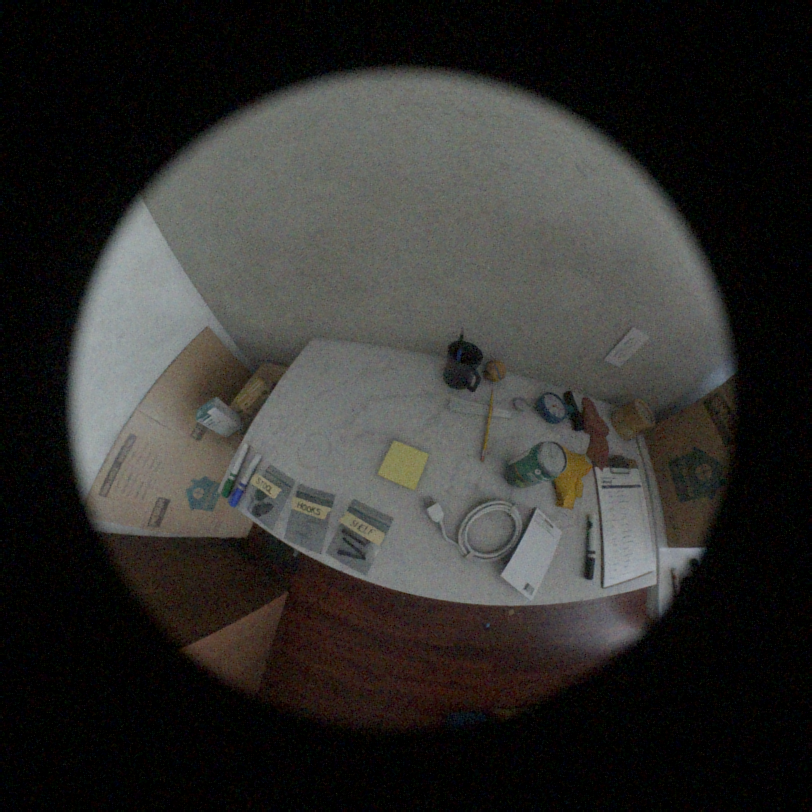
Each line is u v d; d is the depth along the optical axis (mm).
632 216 93
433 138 119
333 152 146
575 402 380
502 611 578
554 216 160
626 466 289
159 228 205
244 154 121
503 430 378
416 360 495
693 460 171
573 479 280
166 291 336
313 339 565
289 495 305
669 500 213
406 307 407
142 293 253
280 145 123
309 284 400
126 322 230
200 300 489
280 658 384
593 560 187
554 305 282
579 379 397
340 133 119
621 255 146
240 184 172
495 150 114
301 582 685
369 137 126
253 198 205
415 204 215
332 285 394
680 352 179
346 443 370
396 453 348
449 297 356
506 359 444
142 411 329
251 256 334
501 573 222
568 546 227
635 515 218
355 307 440
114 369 222
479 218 209
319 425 392
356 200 220
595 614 419
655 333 197
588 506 262
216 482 646
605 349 295
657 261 112
